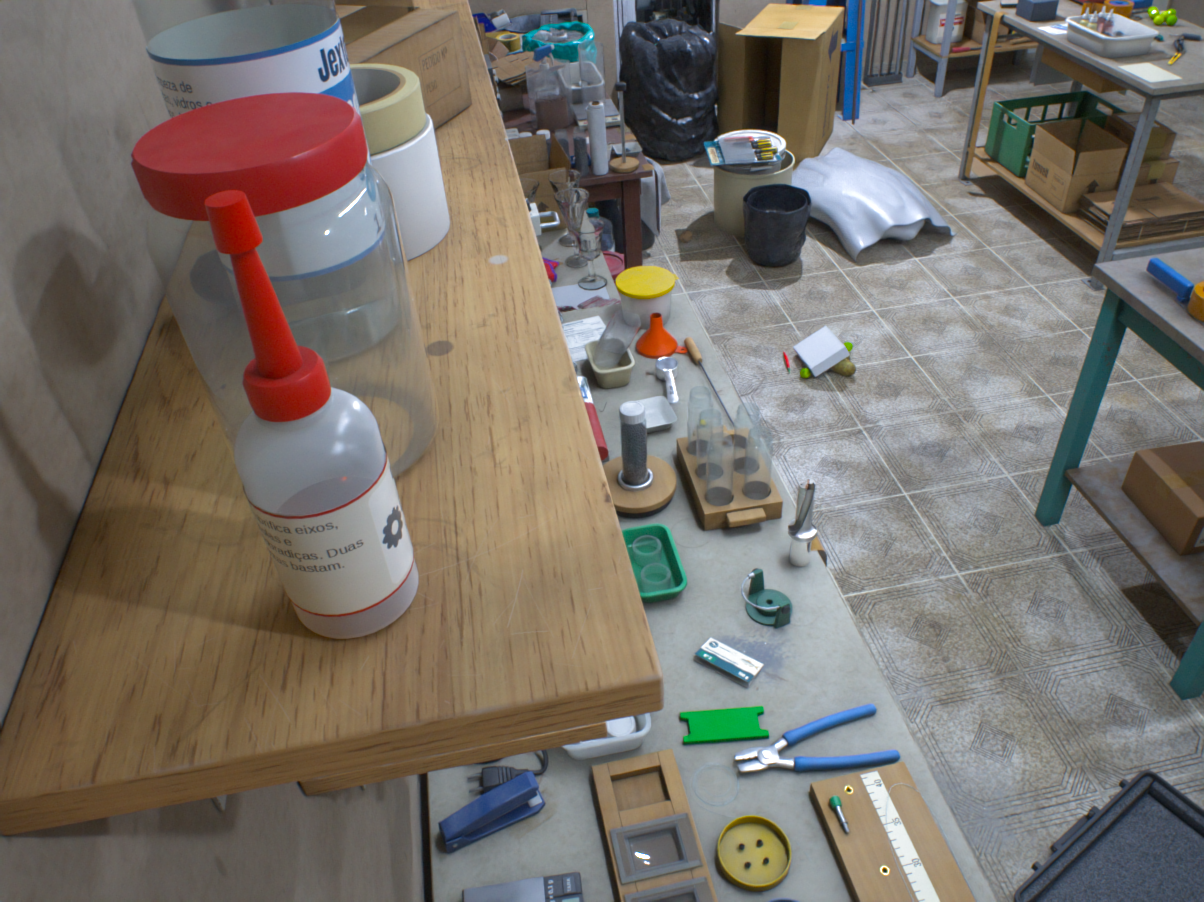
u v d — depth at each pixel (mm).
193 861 438
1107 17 3375
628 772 1127
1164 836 1857
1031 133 3853
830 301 3604
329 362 456
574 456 387
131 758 286
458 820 1072
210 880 454
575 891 1016
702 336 1905
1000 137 4055
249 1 912
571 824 1096
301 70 373
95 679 311
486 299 494
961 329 3395
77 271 419
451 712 292
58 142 420
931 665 2255
